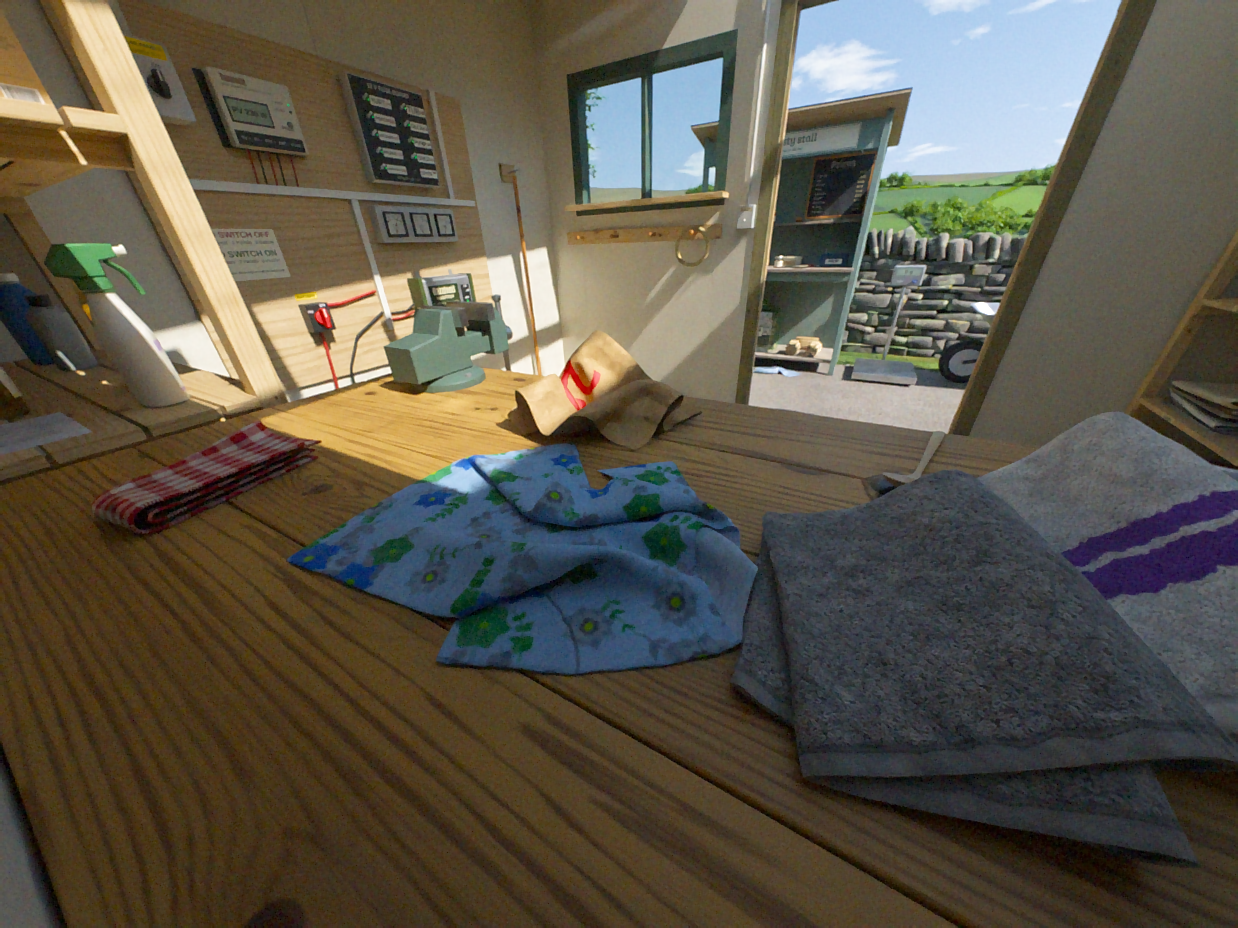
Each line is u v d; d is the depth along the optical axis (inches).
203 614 10.32
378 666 8.85
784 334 160.32
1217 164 51.70
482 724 7.69
